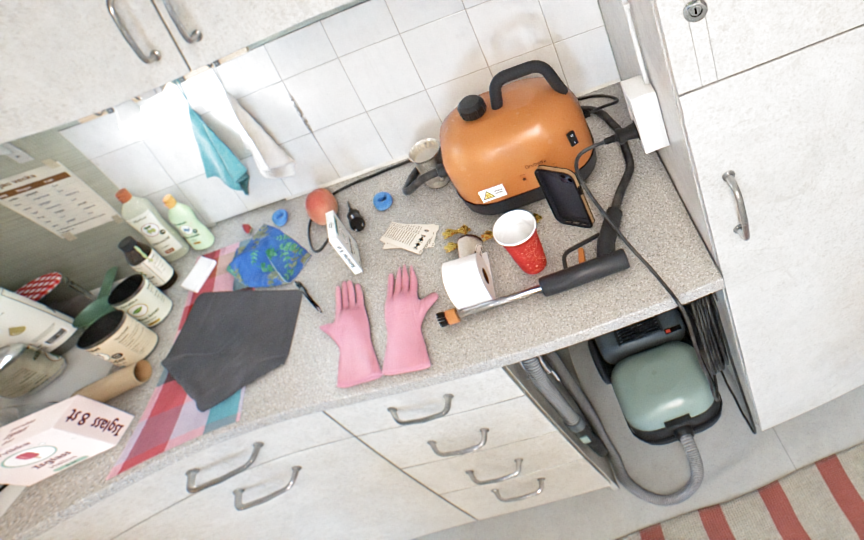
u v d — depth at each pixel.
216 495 1.037
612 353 1.750
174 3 0.826
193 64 0.881
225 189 1.363
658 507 1.525
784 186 1.094
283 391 0.993
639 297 1.124
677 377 1.641
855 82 1.035
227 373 1.023
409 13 1.353
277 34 1.265
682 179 1.185
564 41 1.518
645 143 1.144
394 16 1.344
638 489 1.552
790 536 1.390
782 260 1.198
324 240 1.319
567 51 1.533
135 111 0.974
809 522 1.415
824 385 1.564
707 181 1.026
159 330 1.129
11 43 0.755
